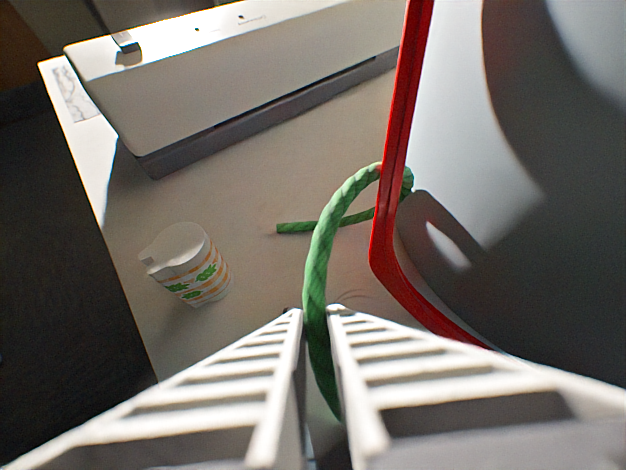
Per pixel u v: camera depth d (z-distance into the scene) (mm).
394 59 361
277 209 230
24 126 1995
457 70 106
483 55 90
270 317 174
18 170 1682
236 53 228
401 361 53
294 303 179
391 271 129
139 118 208
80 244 1314
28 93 1977
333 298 180
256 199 238
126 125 205
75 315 1096
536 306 112
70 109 347
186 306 181
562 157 76
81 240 1329
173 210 234
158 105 211
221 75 228
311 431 85
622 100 60
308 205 232
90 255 1273
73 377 957
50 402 913
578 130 70
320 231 95
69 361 990
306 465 79
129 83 194
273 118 291
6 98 1921
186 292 156
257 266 197
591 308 94
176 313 178
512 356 152
